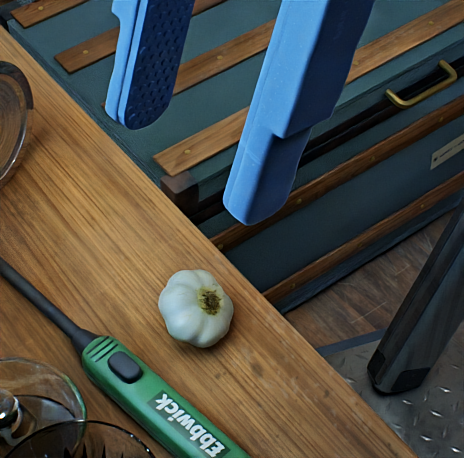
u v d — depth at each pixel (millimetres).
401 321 1349
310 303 1755
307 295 1734
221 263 721
